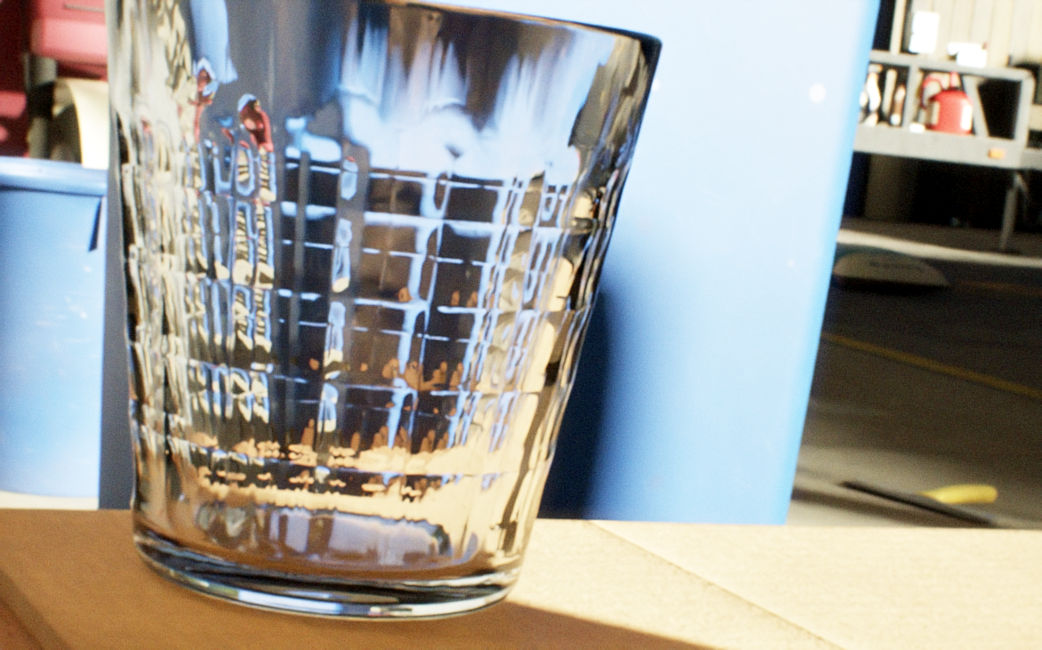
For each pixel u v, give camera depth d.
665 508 1.447
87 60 3.769
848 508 3.028
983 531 0.453
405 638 0.313
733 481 1.465
